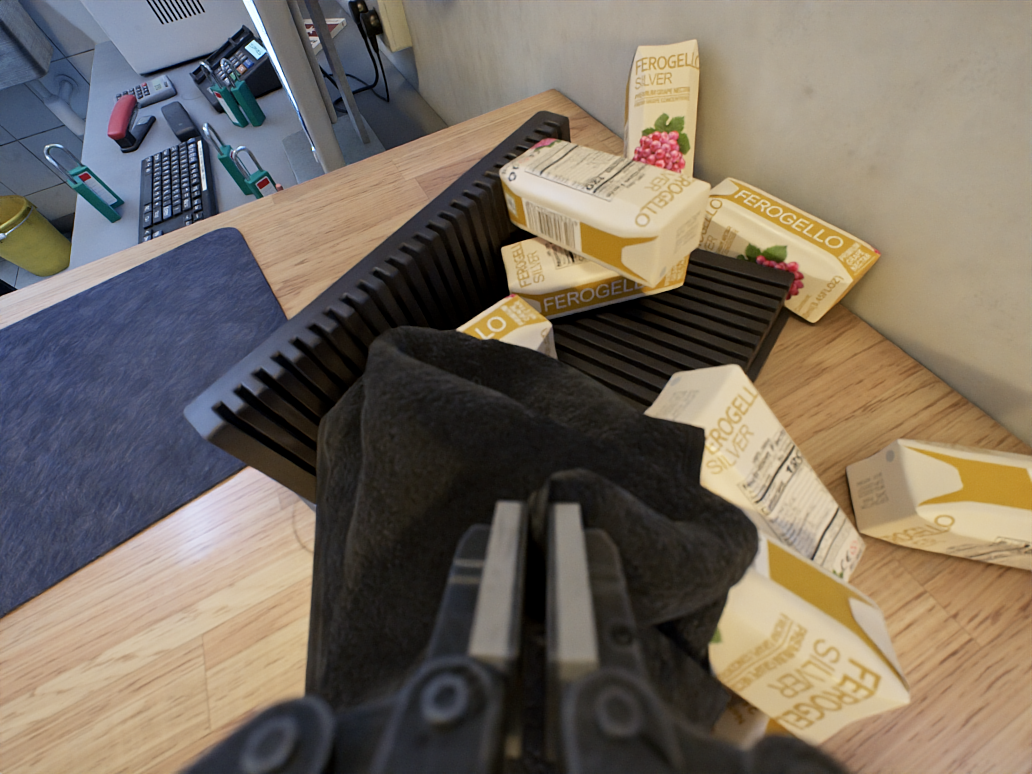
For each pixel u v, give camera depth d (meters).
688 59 0.260
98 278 0.348
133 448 0.255
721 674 0.127
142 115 1.002
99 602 0.212
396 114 0.883
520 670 0.064
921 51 0.181
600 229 0.184
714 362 0.214
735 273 0.246
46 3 1.546
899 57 0.188
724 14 0.249
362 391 0.171
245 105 0.878
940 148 0.190
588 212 0.185
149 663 0.195
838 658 0.111
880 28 0.190
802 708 0.118
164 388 0.277
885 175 0.213
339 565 0.145
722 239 0.262
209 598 0.208
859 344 0.246
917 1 0.175
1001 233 0.184
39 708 0.190
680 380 0.171
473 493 0.121
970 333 0.211
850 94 0.211
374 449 0.125
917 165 0.200
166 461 0.248
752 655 0.119
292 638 0.195
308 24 1.166
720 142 0.292
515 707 0.059
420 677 0.052
